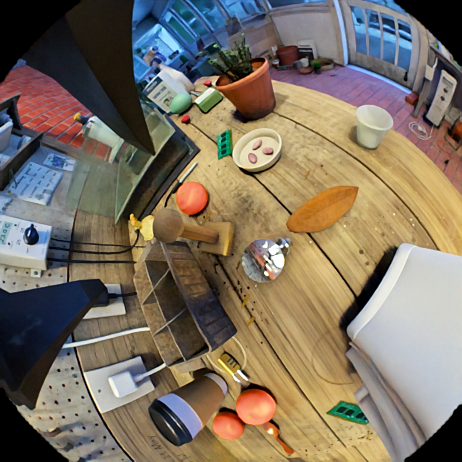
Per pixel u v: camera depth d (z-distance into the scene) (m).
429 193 0.074
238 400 0.114
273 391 0.121
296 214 0.142
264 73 0.126
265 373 0.133
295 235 0.151
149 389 0.148
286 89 0.187
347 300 0.112
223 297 0.180
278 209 0.165
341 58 0.767
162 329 0.157
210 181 0.228
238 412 0.102
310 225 0.142
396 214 0.097
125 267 0.299
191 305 0.141
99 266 0.241
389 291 0.073
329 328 0.114
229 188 0.206
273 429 0.099
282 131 0.178
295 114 0.172
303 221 0.145
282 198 0.164
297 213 0.141
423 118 0.430
